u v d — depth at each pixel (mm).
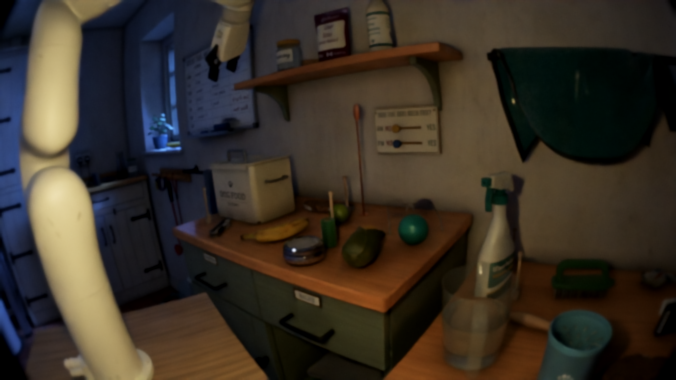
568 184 687
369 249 594
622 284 546
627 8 480
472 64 779
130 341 362
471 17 747
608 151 524
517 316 531
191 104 1593
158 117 2213
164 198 2070
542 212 741
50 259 268
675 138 473
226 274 812
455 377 438
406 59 772
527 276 705
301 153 1195
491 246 610
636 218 575
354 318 567
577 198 677
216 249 780
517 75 631
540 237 753
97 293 315
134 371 344
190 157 1713
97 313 309
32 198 251
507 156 775
